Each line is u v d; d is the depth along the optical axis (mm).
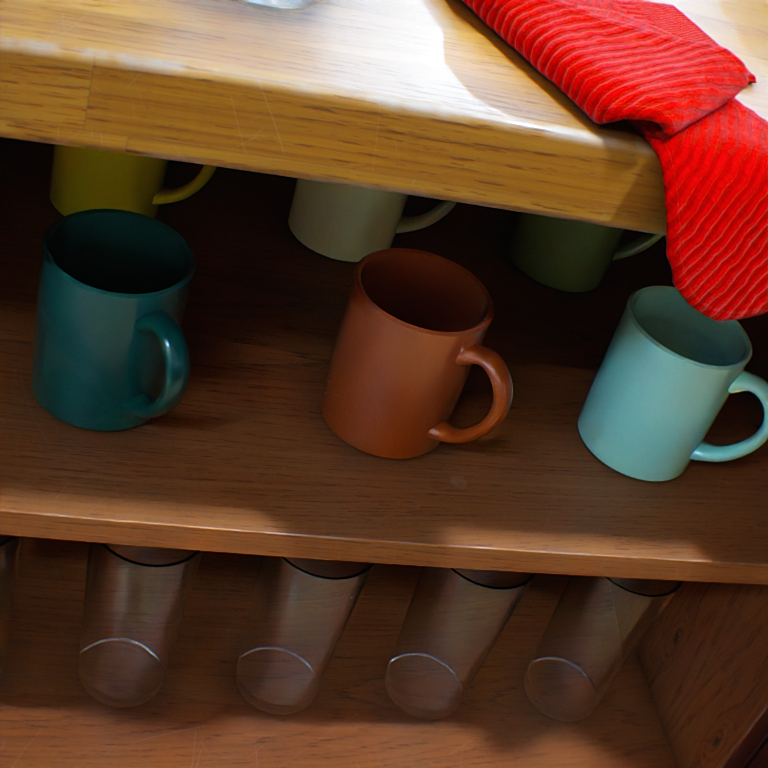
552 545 718
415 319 766
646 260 1010
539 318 900
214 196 913
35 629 883
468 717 925
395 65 482
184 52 444
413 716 913
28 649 867
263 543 672
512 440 783
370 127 463
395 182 480
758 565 753
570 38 506
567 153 483
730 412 872
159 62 435
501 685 958
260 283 843
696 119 494
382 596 998
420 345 684
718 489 800
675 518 766
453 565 707
